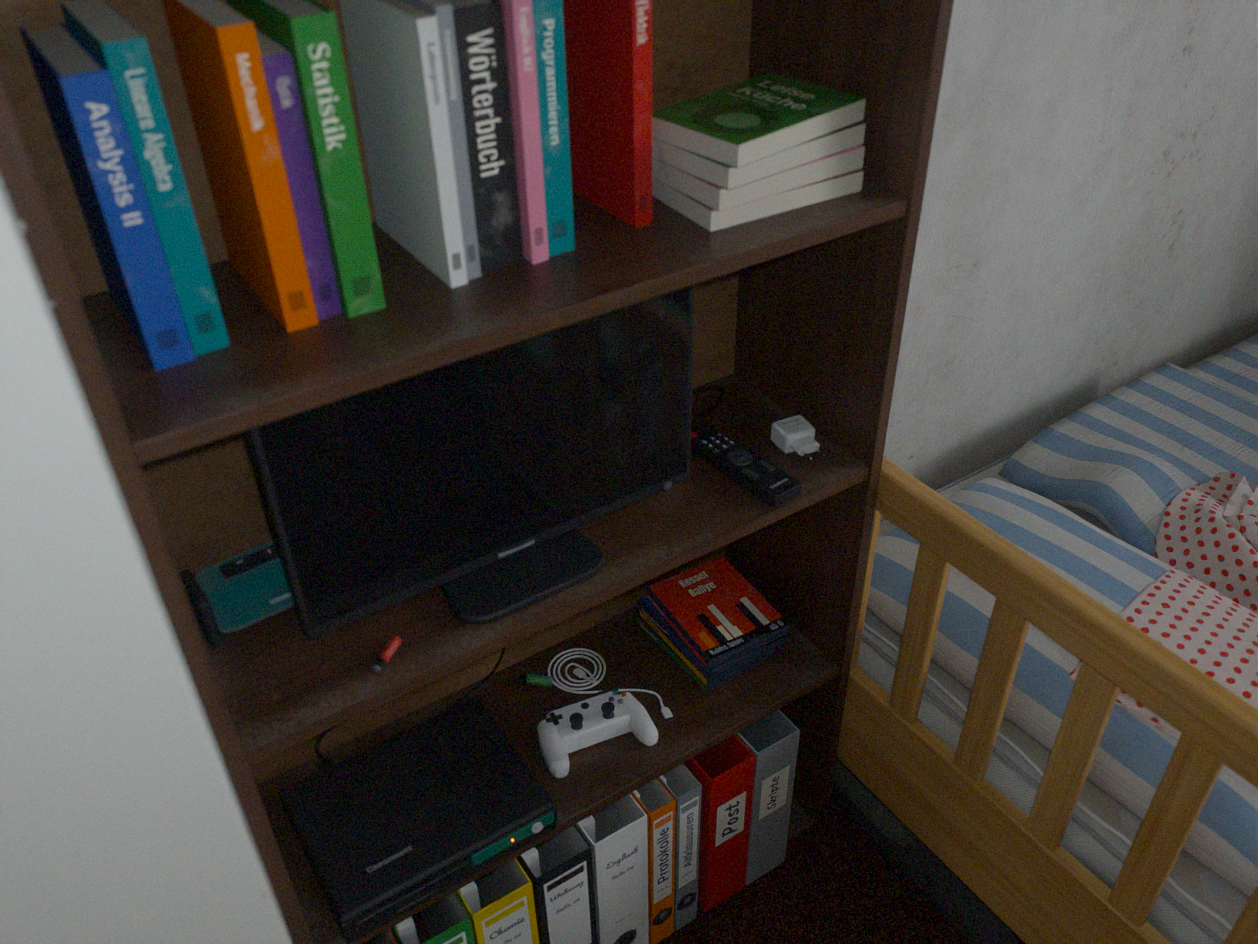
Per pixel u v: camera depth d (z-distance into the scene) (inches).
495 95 35.02
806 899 66.83
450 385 38.50
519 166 36.78
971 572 48.99
